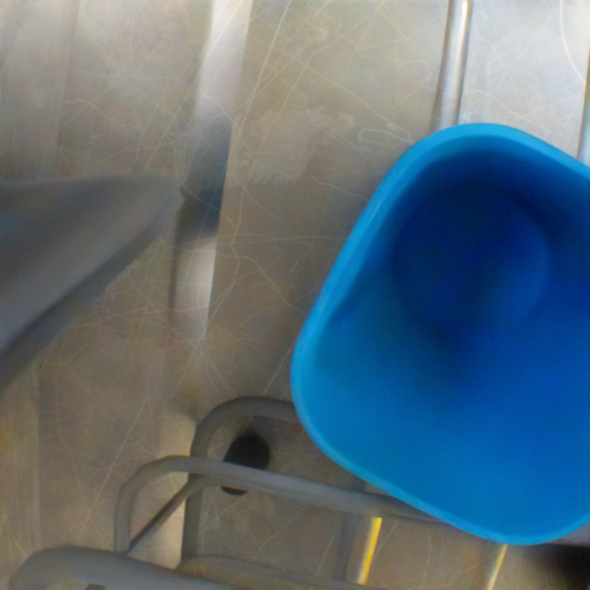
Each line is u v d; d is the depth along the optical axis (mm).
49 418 239
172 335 224
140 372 229
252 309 225
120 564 105
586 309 164
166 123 211
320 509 234
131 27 207
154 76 209
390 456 128
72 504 244
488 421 160
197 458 153
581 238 164
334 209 214
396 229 178
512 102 199
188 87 208
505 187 186
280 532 238
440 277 207
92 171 218
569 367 158
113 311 226
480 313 207
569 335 168
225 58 208
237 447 221
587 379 146
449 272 207
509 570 227
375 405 143
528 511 124
